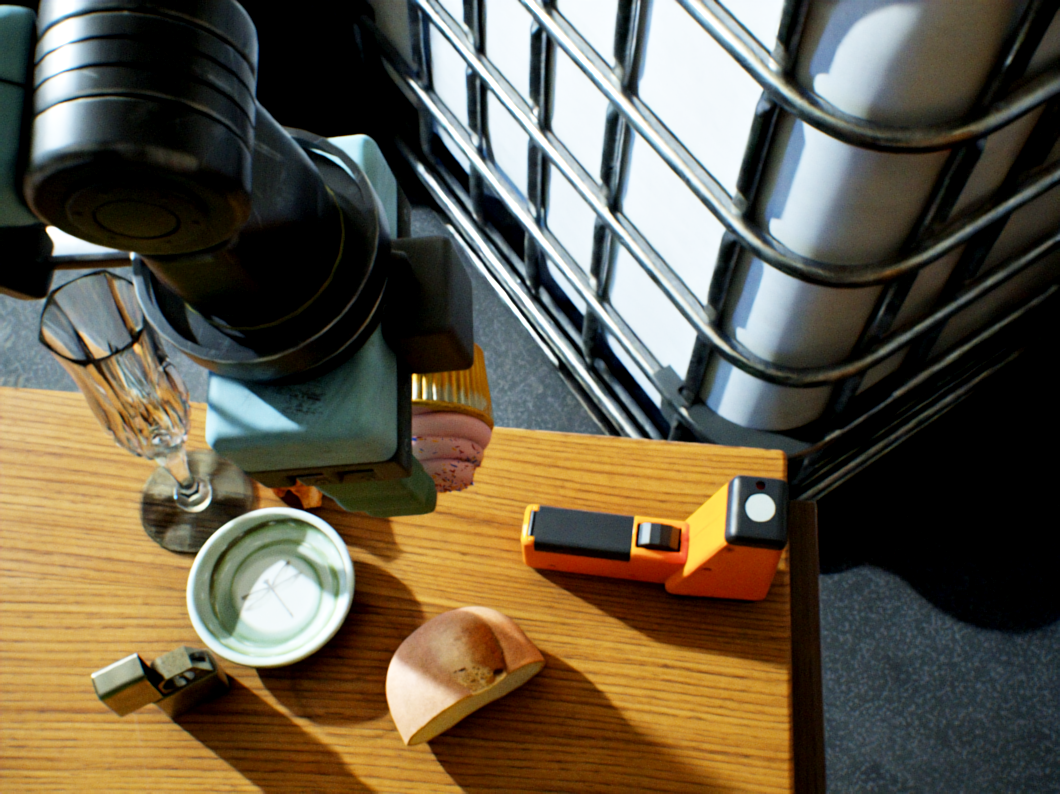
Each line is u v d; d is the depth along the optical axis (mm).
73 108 232
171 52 239
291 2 2369
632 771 665
